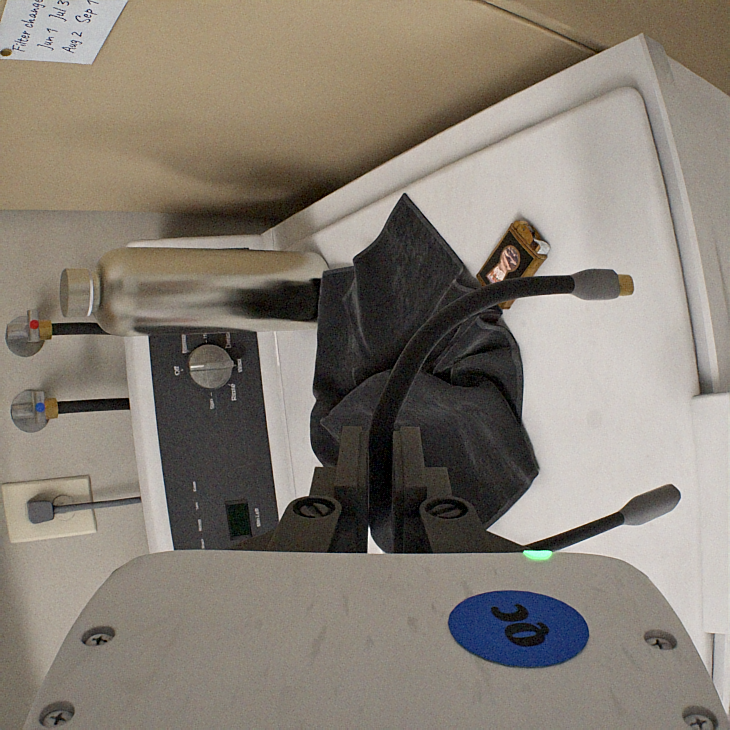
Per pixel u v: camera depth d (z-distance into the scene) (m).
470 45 0.562
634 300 0.420
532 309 0.489
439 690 0.078
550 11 0.530
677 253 0.405
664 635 0.091
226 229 1.013
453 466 0.549
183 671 0.081
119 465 0.869
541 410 0.487
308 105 0.657
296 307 0.668
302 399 0.750
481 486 0.532
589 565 0.111
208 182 0.839
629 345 0.425
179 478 0.788
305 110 0.668
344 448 0.173
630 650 0.086
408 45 0.554
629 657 0.084
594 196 0.438
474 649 0.086
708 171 0.451
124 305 0.563
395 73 0.607
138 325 0.582
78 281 0.553
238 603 0.098
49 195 0.777
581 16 0.562
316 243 0.713
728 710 0.384
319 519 0.142
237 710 0.073
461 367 0.524
